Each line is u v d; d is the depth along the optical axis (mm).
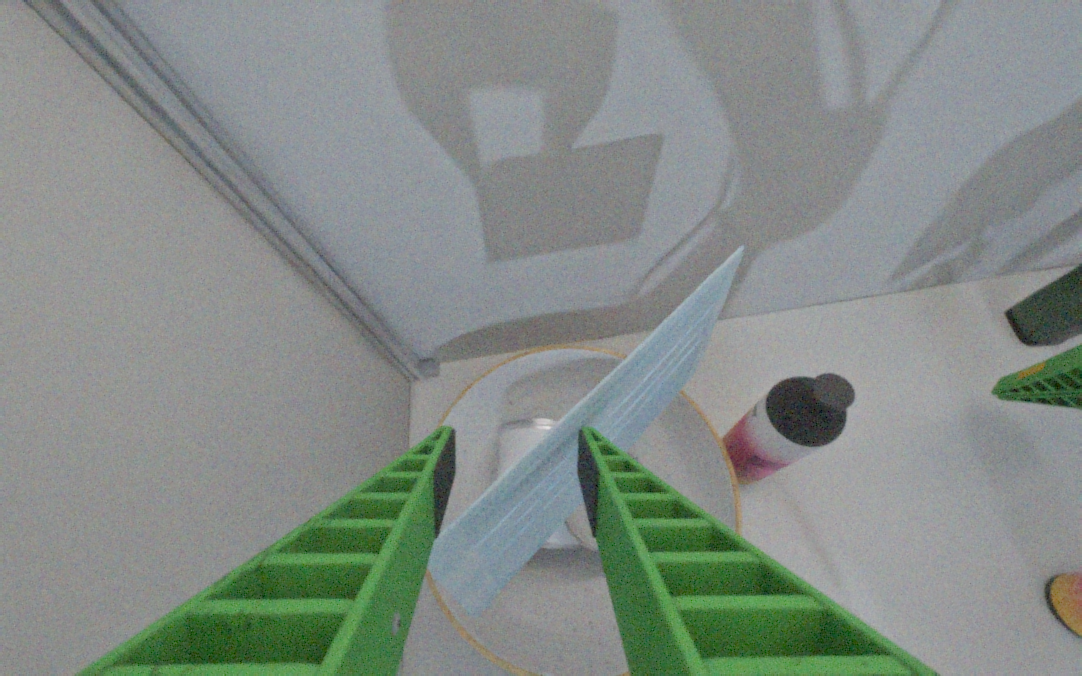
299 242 319
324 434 346
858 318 519
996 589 387
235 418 257
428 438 132
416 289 417
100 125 203
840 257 449
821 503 435
